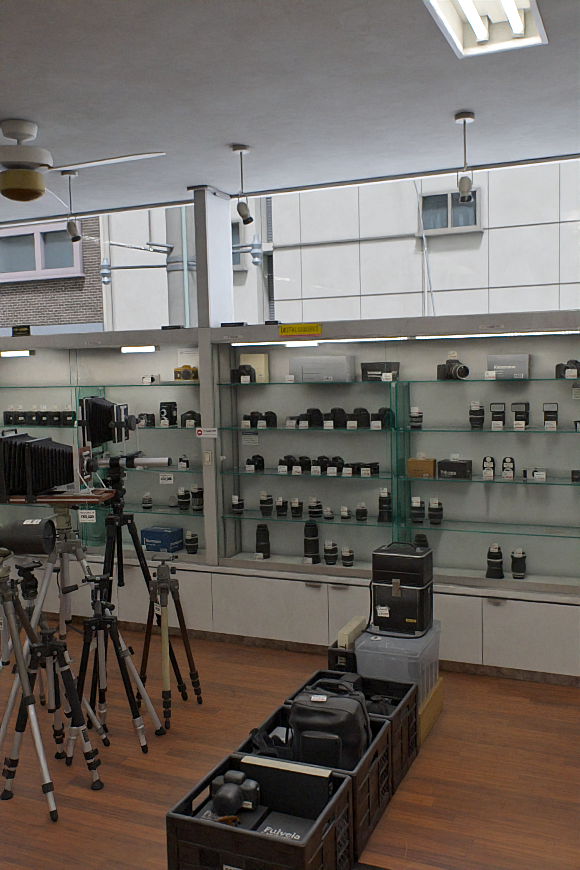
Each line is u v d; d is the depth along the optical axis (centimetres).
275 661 440.0
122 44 248.9
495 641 404.9
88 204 489.4
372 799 277.7
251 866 227.6
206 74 276.3
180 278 685.8
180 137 351.4
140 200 481.5
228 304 474.8
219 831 230.1
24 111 310.9
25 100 298.3
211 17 231.3
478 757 328.3
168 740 350.0
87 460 349.5
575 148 386.6
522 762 323.3
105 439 371.3
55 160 384.7
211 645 467.7
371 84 290.4
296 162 400.1
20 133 323.2
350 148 376.5
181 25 236.2
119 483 378.0
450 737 346.3
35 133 328.2
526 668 400.1
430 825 281.1
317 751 276.0
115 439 368.9
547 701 380.1
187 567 472.1
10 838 279.6
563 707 373.1
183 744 346.0
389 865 259.3
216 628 468.2
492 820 283.2
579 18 238.2
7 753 341.8
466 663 416.4
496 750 333.8
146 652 378.4
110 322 889.1
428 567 356.2
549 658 395.2
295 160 396.1
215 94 296.9
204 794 305.2
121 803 300.3
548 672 396.0
